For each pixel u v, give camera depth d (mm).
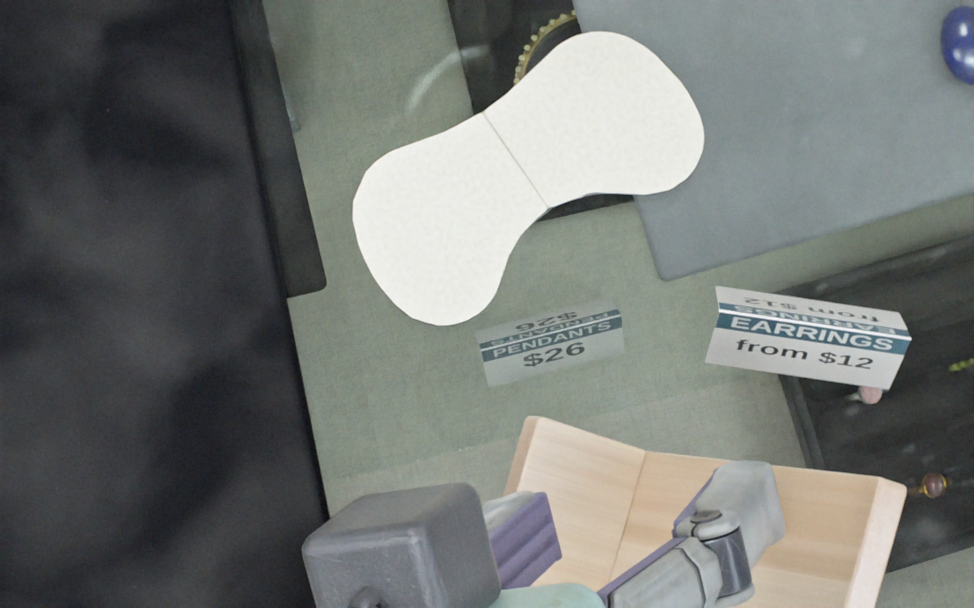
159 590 644
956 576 1100
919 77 893
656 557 448
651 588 439
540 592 410
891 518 528
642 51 664
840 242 1119
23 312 654
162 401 651
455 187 659
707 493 480
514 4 1127
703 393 1110
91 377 652
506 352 863
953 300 1096
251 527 646
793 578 545
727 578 458
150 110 661
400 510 401
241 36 895
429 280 655
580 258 1118
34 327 653
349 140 1126
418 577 392
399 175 659
